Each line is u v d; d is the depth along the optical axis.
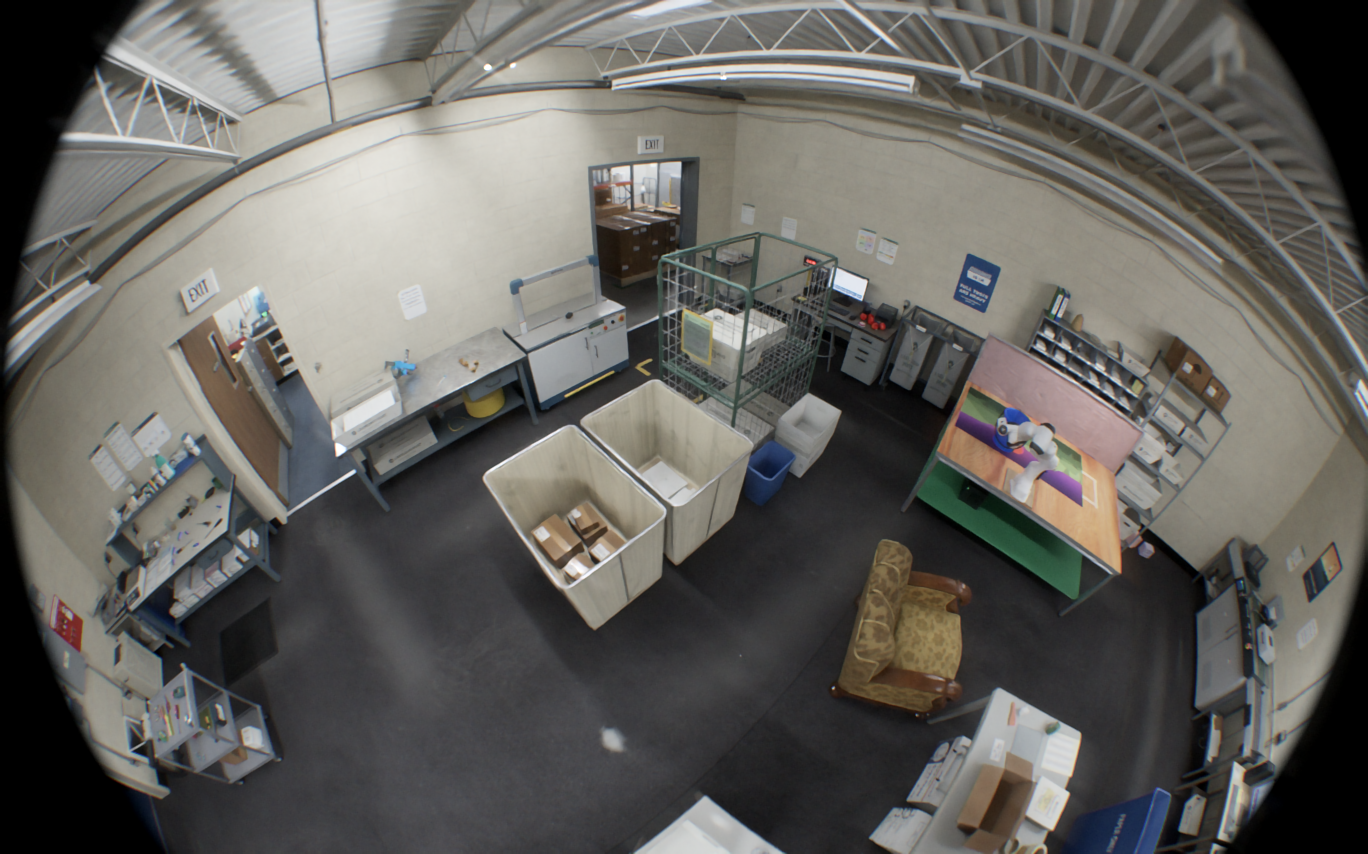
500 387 3.420
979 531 2.511
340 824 0.753
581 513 2.497
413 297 2.740
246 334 3.397
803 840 1.203
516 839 1.115
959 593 1.811
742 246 5.291
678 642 2.192
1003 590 2.310
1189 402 1.692
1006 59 1.184
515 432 3.542
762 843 0.924
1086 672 1.575
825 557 2.670
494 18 1.372
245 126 0.911
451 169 2.413
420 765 1.317
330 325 2.243
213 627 1.302
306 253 1.827
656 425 2.977
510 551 2.599
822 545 2.749
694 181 4.388
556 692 1.877
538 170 2.983
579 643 2.140
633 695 1.914
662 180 9.657
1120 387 2.250
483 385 2.957
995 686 1.743
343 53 0.960
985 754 0.982
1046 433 1.736
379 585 2.196
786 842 1.205
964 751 1.291
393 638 1.920
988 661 1.899
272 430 2.770
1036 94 0.870
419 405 2.587
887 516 2.936
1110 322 2.259
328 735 1.215
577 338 3.547
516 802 1.301
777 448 3.041
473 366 2.985
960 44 1.289
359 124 1.588
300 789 0.790
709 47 2.668
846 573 2.562
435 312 2.968
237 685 1.086
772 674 2.031
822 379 4.354
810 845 1.173
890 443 3.590
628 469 2.190
